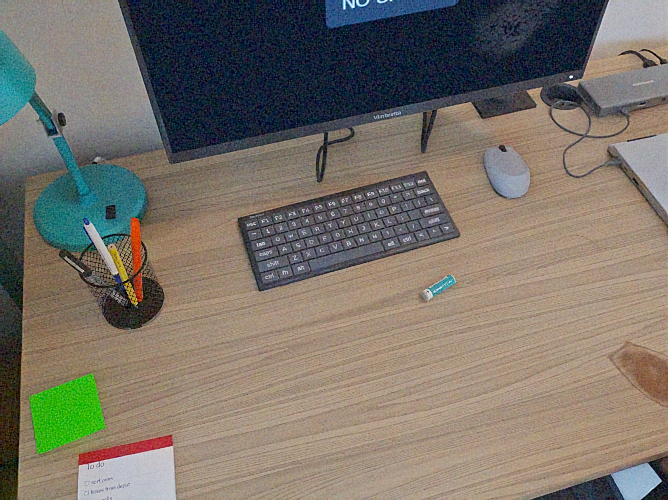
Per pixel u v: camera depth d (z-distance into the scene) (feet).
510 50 2.469
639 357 2.548
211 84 2.209
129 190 3.091
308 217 2.980
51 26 2.986
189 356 2.603
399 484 2.262
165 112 2.245
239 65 2.183
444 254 2.899
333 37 2.202
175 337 2.660
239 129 2.394
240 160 3.316
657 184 3.054
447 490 2.245
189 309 2.746
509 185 3.043
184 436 2.391
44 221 2.980
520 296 2.747
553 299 2.733
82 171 3.182
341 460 2.320
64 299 2.794
